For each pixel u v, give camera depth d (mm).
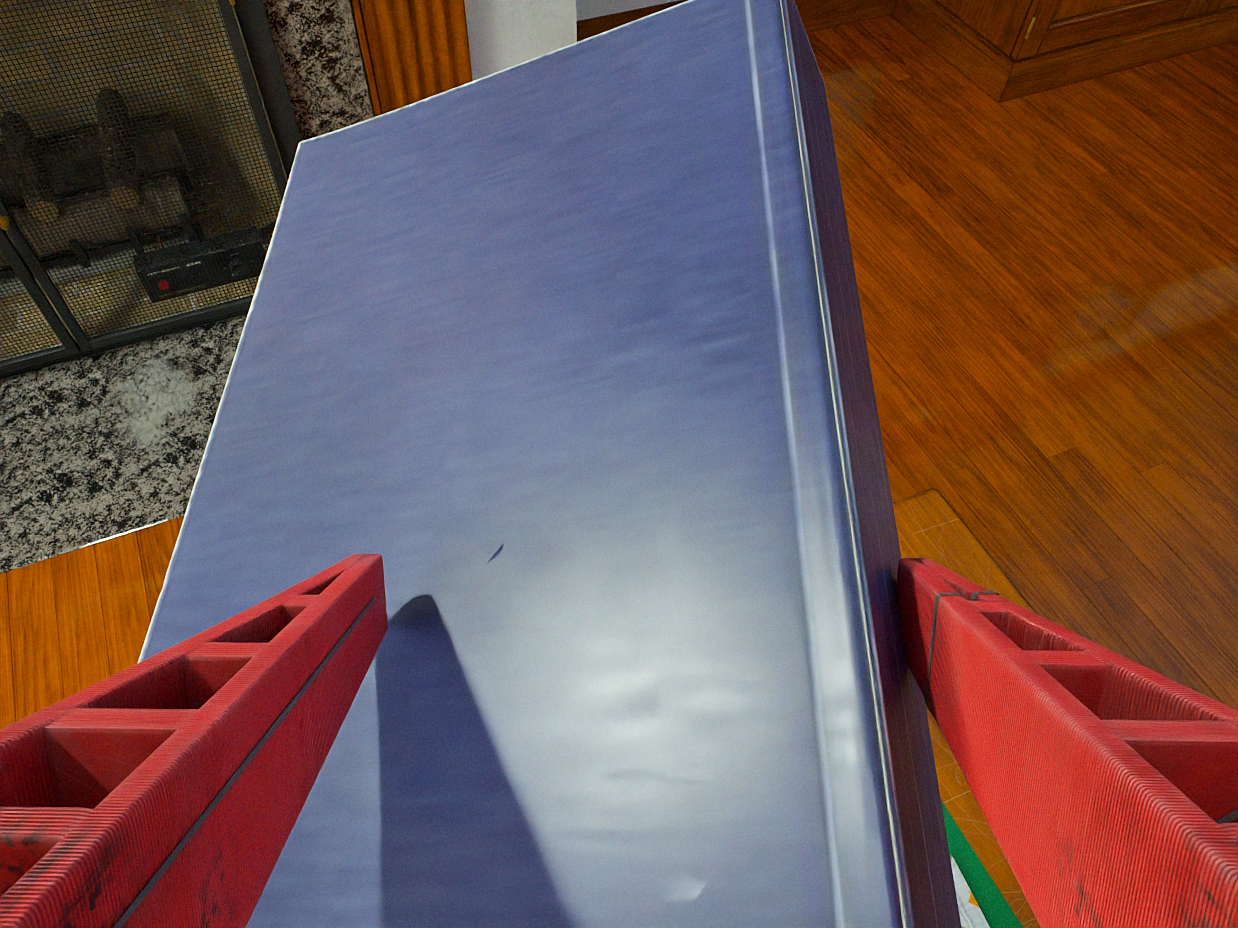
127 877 60
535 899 100
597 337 139
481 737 112
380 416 149
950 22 2335
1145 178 2092
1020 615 98
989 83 2272
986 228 1969
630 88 167
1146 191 2062
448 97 190
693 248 140
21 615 1364
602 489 124
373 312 163
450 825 108
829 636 102
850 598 103
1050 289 1856
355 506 140
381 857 109
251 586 140
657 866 97
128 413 1596
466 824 107
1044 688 80
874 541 114
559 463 129
